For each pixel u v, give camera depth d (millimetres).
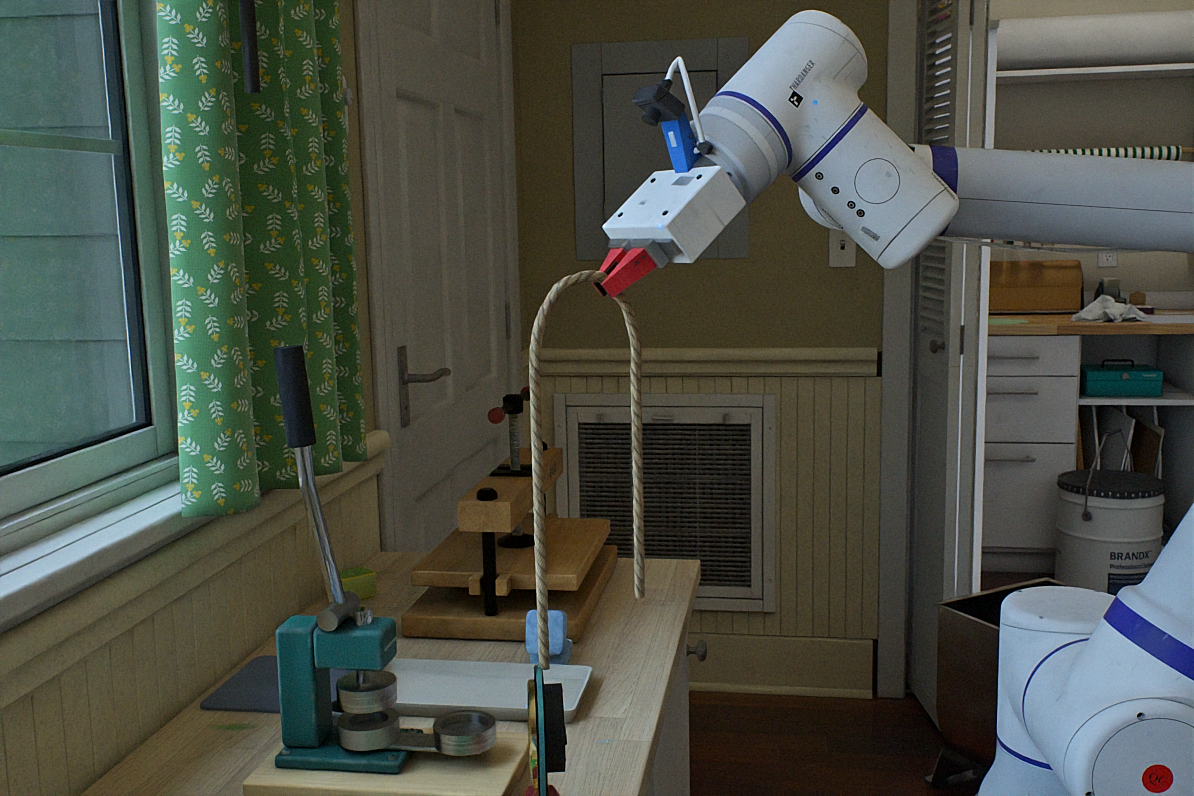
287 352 1145
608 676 1456
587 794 1164
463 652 1545
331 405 1490
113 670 1282
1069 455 4158
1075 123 4540
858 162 1143
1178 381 4345
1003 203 1282
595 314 3217
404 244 2259
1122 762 1181
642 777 1199
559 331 3239
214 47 1244
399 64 2201
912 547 3204
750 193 1136
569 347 3242
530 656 1493
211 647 1496
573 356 3216
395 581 1850
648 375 3212
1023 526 4221
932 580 3053
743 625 3288
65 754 1200
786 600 3258
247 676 1472
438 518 2465
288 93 1424
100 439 1406
